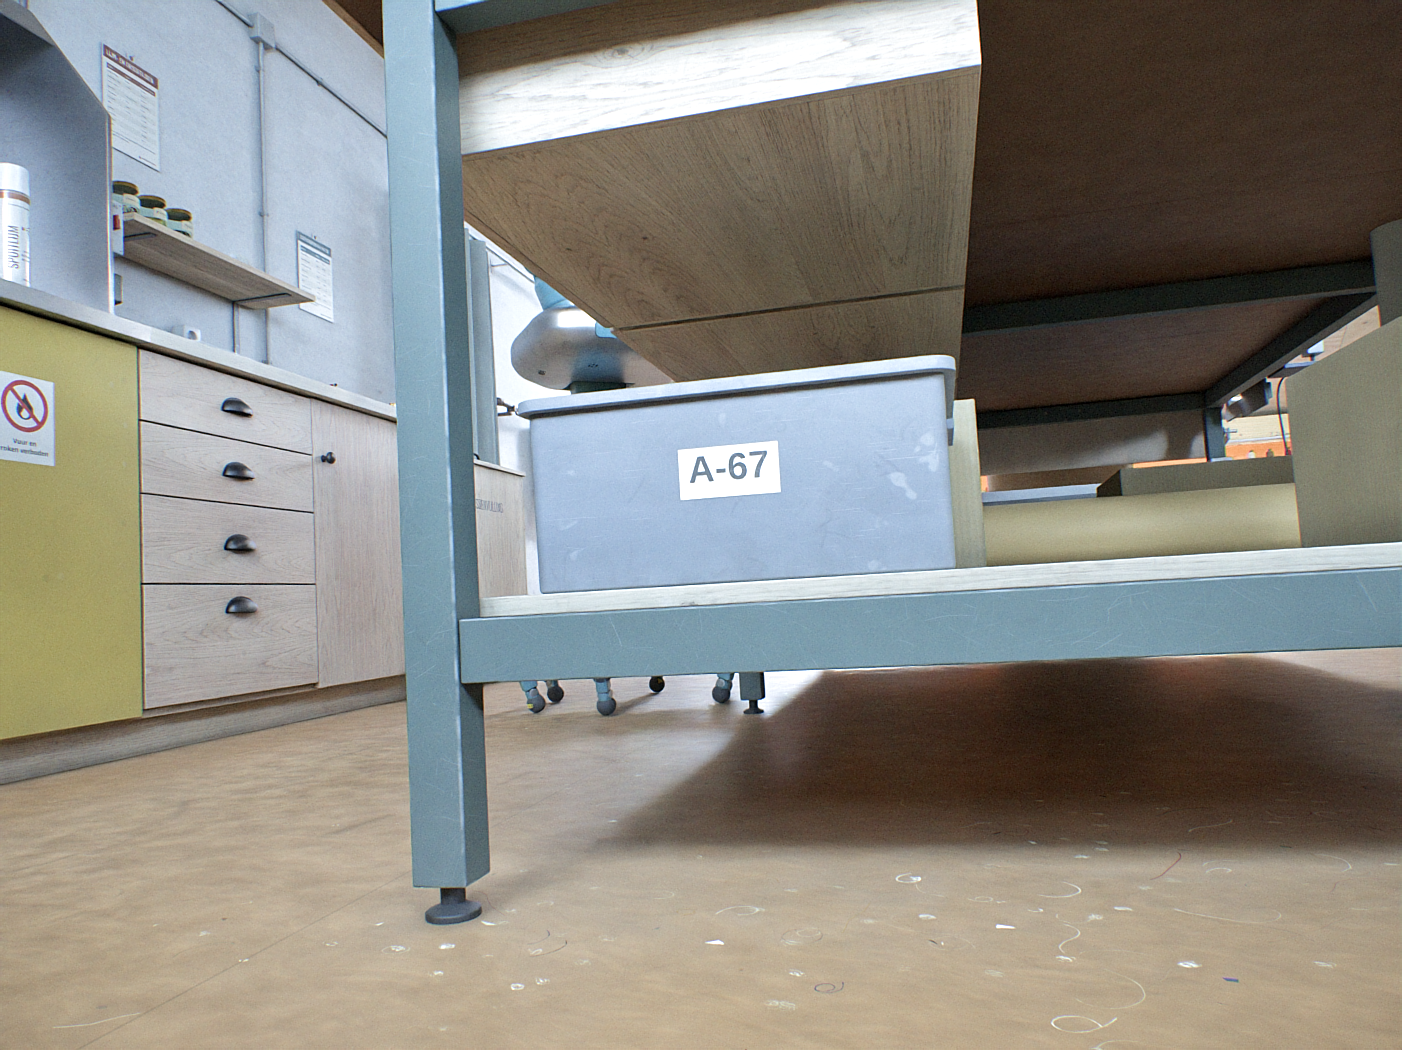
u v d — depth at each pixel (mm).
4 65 2226
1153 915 759
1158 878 851
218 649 2262
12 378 1802
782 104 894
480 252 4861
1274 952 673
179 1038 634
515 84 947
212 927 865
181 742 2213
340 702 2800
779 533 863
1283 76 1221
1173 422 3458
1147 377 3046
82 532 1926
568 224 1146
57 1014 686
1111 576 775
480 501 3527
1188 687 2237
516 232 1161
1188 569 762
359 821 1281
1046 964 675
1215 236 1793
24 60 2213
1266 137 1392
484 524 3546
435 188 876
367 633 2850
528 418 943
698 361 1842
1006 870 900
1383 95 1286
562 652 828
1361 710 1743
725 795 1314
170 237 2745
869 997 637
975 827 1065
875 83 866
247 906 923
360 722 2502
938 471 834
